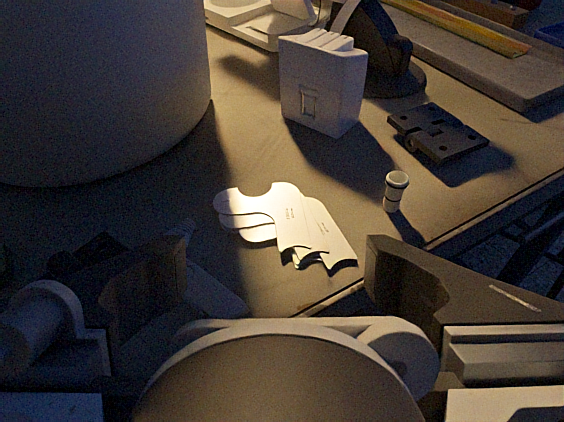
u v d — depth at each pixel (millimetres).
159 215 257
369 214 252
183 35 256
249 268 224
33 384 78
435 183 272
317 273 220
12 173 255
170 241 155
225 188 274
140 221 253
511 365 79
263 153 301
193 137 319
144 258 134
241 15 463
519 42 410
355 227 244
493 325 91
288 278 219
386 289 146
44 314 78
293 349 54
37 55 195
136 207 263
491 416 70
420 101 350
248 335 58
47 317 78
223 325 68
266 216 247
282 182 268
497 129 316
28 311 75
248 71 402
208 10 476
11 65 194
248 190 272
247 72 400
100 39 207
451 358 85
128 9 209
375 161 291
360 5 342
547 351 83
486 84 350
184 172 288
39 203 268
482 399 75
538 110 336
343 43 275
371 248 157
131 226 250
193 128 316
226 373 50
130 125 255
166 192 273
